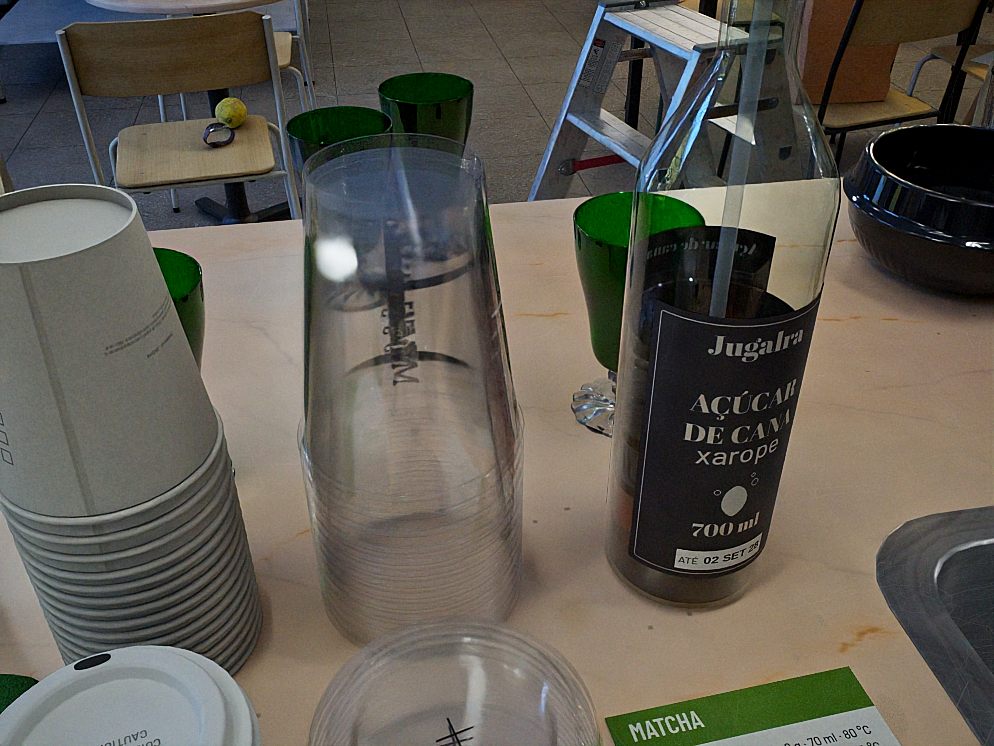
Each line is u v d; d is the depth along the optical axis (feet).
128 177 7.003
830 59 8.106
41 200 1.027
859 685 1.236
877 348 1.904
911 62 14.304
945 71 13.935
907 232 1.953
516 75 13.791
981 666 1.258
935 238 1.922
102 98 12.960
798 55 8.327
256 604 1.290
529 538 1.462
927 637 1.298
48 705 0.932
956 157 2.280
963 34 11.580
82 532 1.027
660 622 1.325
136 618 1.113
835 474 1.586
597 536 1.465
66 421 0.959
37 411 0.951
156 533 1.063
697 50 6.125
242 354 1.887
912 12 7.364
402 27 15.960
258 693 1.229
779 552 1.437
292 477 1.580
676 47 6.351
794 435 1.672
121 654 0.970
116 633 1.120
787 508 1.517
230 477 1.197
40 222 0.984
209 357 1.879
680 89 6.245
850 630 1.313
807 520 1.494
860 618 1.331
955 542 1.448
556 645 1.292
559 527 1.482
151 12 7.449
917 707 1.211
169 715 0.931
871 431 1.681
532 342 1.923
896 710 1.207
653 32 6.632
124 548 1.051
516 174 10.775
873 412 1.728
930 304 2.048
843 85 8.246
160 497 1.041
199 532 1.112
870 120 8.020
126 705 0.941
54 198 1.030
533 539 1.460
